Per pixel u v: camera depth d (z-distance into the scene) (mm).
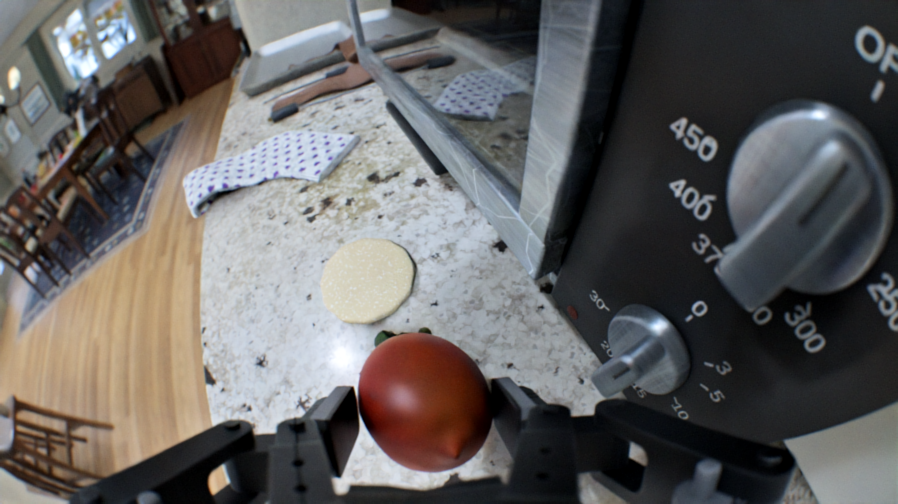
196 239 1457
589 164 94
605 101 75
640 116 69
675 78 54
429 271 206
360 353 173
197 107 2820
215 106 2692
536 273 140
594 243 110
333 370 166
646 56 58
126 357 983
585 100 72
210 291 199
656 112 64
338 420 86
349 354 172
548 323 181
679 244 74
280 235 230
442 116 185
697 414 83
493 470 133
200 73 2954
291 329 182
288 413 149
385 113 333
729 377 67
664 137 65
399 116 255
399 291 188
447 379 104
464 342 176
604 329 125
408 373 104
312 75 440
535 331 178
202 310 188
